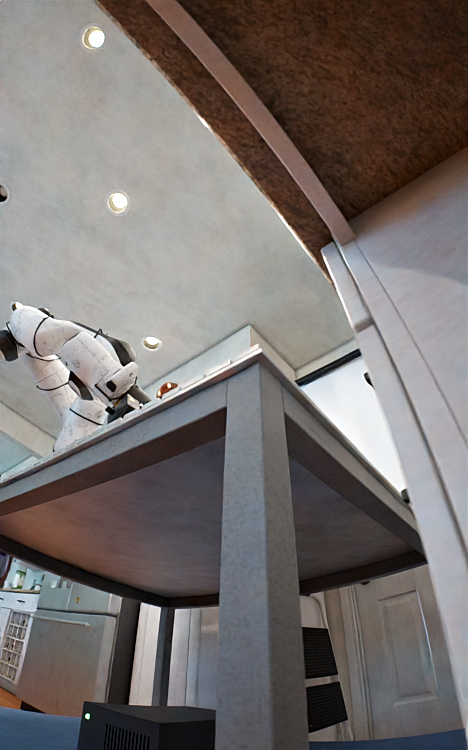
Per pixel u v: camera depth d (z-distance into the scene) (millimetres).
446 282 240
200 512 697
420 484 166
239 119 333
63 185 2132
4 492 656
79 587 1650
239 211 2273
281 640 196
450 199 298
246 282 2590
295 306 2713
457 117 319
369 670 1180
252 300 2682
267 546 250
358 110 324
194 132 1969
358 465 558
